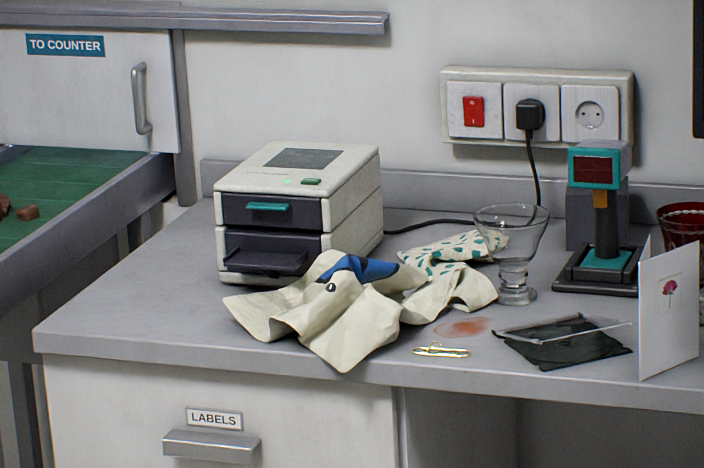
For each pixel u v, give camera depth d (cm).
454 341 241.2
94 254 293.5
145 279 269.1
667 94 273.2
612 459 294.1
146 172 300.7
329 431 244.9
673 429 289.0
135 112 297.3
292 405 245.5
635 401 226.6
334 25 284.0
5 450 335.2
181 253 278.6
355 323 238.4
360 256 245.9
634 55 273.0
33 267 268.4
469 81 278.2
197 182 304.4
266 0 290.0
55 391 257.7
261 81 294.7
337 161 266.8
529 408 296.2
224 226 262.5
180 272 271.0
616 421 291.8
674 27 269.7
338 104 291.5
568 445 296.0
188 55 297.6
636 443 291.9
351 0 285.2
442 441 258.9
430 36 282.8
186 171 304.0
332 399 243.2
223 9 291.6
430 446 253.7
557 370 230.8
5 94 309.3
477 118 278.7
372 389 240.7
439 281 251.9
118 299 262.2
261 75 294.4
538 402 295.3
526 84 275.0
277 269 254.6
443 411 258.4
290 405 245.6
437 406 255.6
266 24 287.8
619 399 227.2
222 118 299.1
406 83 286.5
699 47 251.2
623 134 273.2
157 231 309.9
